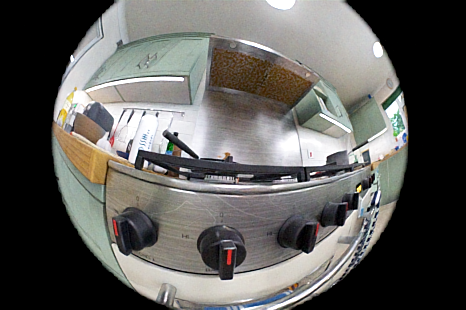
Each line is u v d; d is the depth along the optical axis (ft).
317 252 0.211
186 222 0.238
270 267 0.197
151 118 0.915
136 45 2.061
